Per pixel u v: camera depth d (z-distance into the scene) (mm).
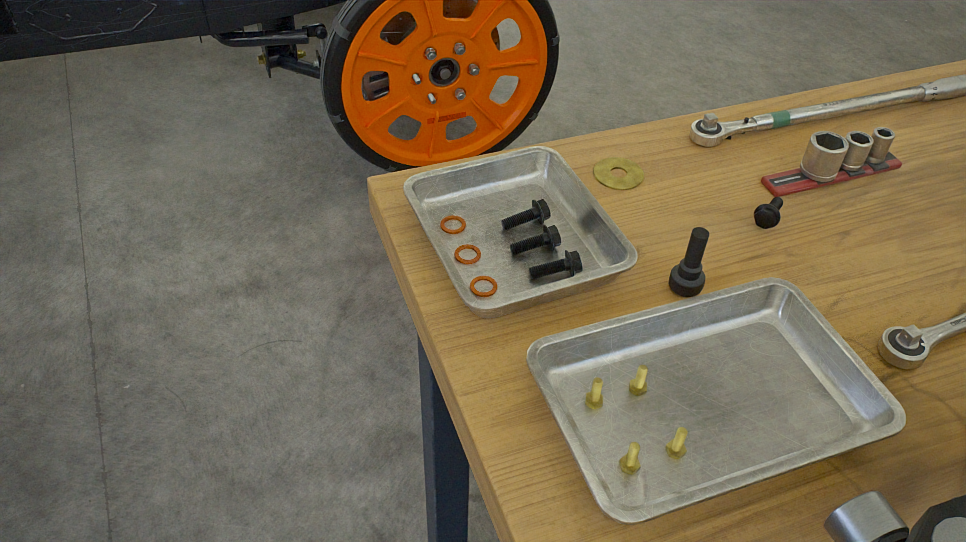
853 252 629
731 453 490
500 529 478
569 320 569
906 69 2493
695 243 557
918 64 2517
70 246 1822
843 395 520
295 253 1827
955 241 642
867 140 681
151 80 2327
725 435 499
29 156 2055
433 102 1877
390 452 1460
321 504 1382
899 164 704
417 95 1870
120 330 1649
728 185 685
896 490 479
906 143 737
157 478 1409
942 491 479
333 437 1480
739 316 566
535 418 509
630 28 2632
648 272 606
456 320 566
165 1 1865
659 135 736
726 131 721
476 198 657
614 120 2247
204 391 1545
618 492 468
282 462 1439
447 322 565
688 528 458
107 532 1335
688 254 567
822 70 2475
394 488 1408
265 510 1372
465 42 1818
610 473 477
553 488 474
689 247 564
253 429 1487
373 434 1487
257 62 2415
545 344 517
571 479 478
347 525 1356
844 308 585
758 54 2534
